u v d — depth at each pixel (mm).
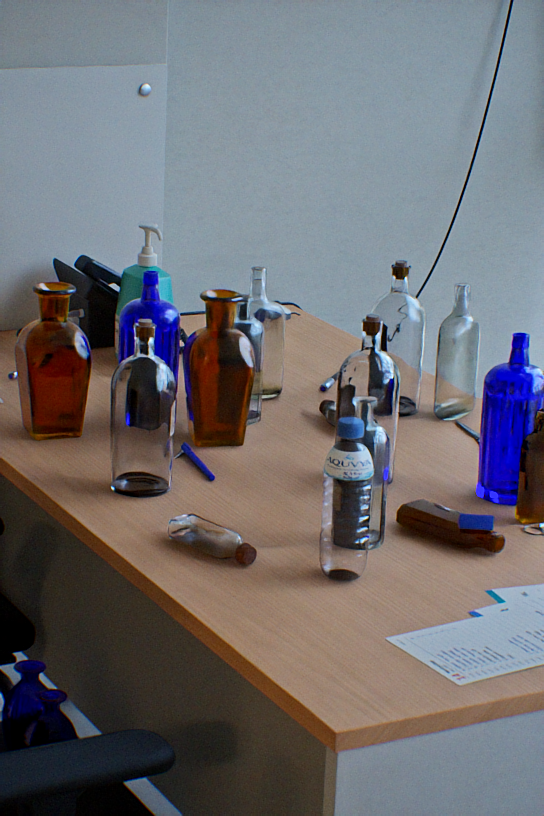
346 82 4089
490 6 4198
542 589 2676
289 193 4098
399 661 2443
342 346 3755
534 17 4255
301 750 2532
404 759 2318
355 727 2271
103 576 3025
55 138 3721
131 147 3796
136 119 3785
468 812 2386
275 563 2725
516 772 2404
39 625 3274
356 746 2276
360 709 2314
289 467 3098
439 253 4246
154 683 2902
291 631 2514
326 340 3789
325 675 2397
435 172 4247
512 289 4421
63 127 3722
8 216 3720
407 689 2370
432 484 3053
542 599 2642
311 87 4055
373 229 4214
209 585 2642
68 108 3717
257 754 2640
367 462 2633
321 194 4134
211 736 2755
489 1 4193
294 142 4072
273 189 4079
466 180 4241
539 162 4362
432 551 2791
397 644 2488
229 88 3972
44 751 2366
